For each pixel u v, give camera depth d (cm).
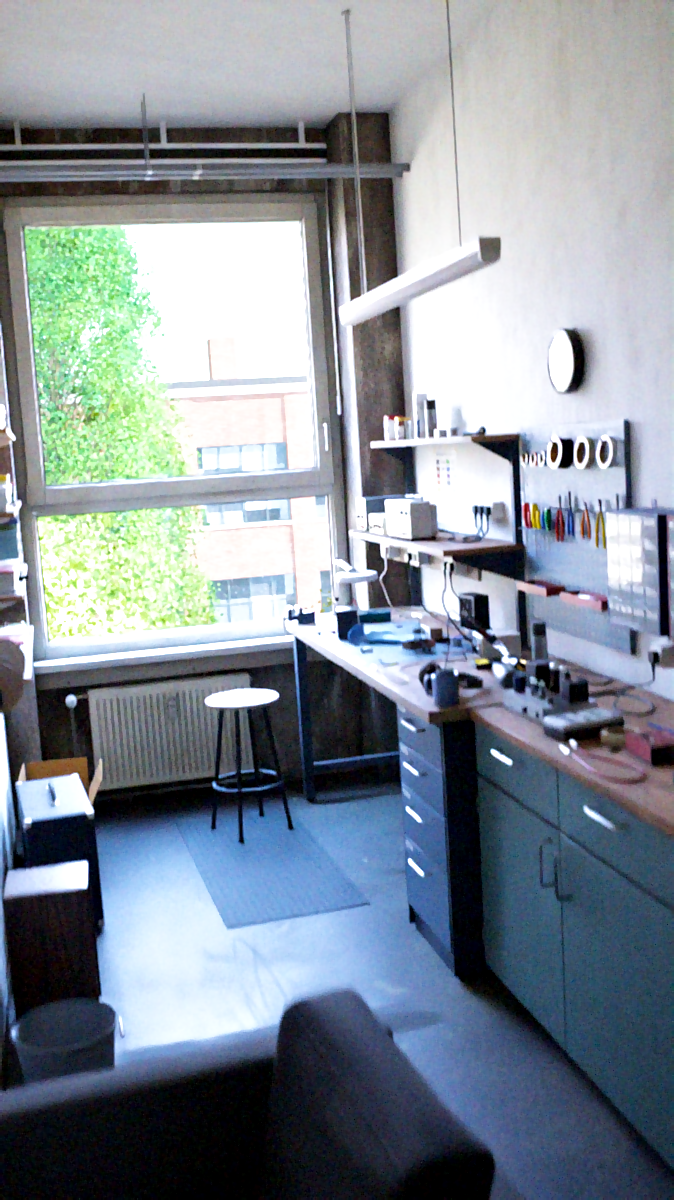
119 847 517.8
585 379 385.0
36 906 339.9
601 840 273.7
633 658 371.2
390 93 524.5
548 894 307.7
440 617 537.0
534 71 398.2
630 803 255.6
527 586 424.0
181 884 468.3
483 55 439.1
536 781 308.8
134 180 556.0
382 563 580.8
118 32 425.5
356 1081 168.7
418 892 396.5
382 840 506.3
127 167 501.3
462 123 466.5
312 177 534.7
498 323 451.4
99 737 569.7
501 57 423.4
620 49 340.8
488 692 373.0
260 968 387.2
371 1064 170.4
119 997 371.6
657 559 320.7
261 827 532.7
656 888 249.4
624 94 341.4
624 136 344.1
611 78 347.8
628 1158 271.0
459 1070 315.7
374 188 558.2
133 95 502.7
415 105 518.0
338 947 400.0
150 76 478.7
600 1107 293.1
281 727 606.0
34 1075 292.5
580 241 378.5
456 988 364.1
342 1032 180.8
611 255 359.5
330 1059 176.8
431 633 468.3
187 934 418.5
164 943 411.8
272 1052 201.2
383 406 571.8
